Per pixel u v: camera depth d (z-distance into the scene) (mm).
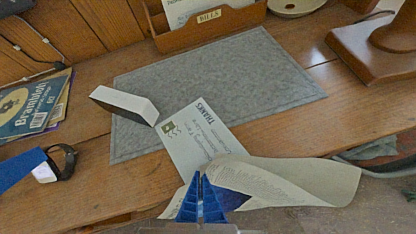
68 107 401
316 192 236
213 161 183
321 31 348
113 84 403
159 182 257
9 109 411
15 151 363
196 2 357
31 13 372
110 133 331
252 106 286
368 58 261
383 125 230
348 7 367
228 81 327
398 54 253
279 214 878
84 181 287
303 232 824
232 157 220
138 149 292
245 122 275
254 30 391
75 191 281
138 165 280
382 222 779
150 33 475
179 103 326
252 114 278
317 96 269
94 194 271
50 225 260
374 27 290
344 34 297
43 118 375
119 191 264
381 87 258
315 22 366
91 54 486
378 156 851
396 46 248
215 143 265
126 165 285
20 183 315
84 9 389
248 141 260
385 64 249
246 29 406
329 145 232
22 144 370
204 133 277
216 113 295
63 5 373
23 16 373
